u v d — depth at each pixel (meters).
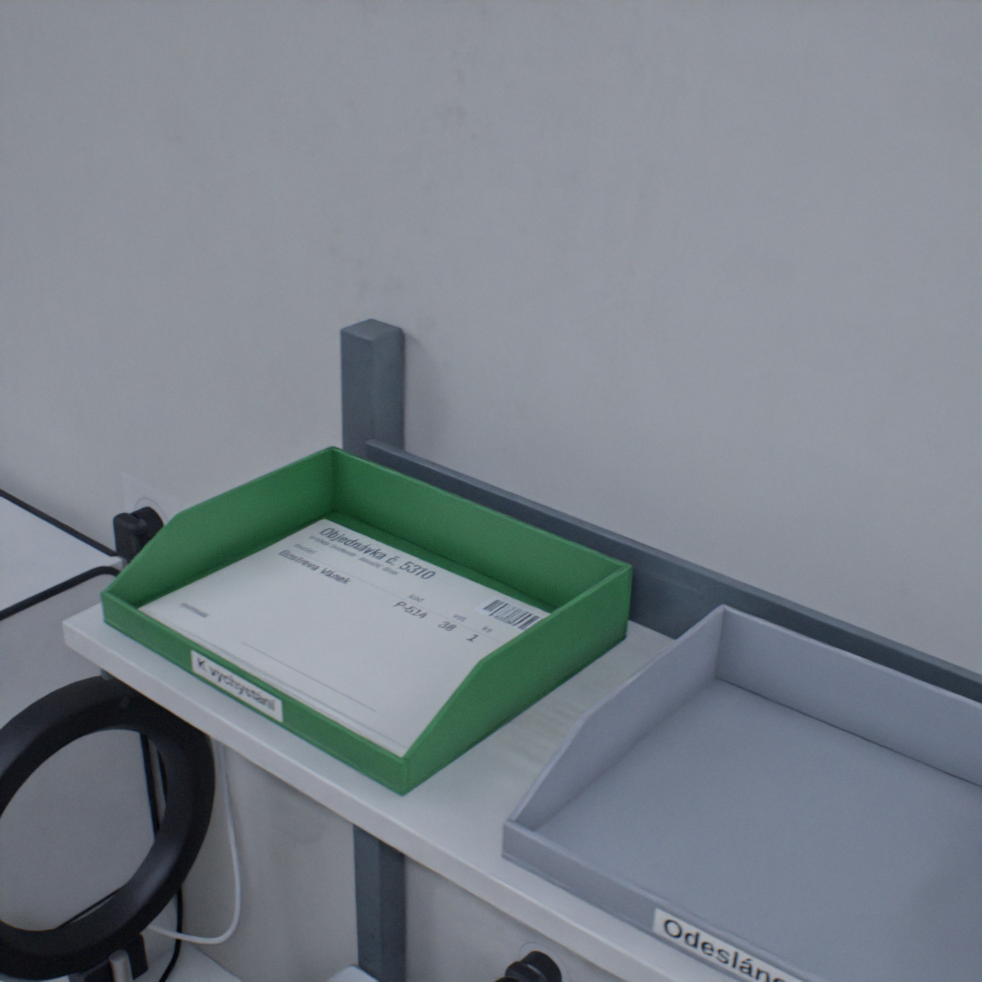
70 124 1.063
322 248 0.927
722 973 0.561
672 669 0.699
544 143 0.780
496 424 0.882
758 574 0.792
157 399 1.114
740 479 0.776
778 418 0.746
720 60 0.691
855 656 0.690
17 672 1.150
